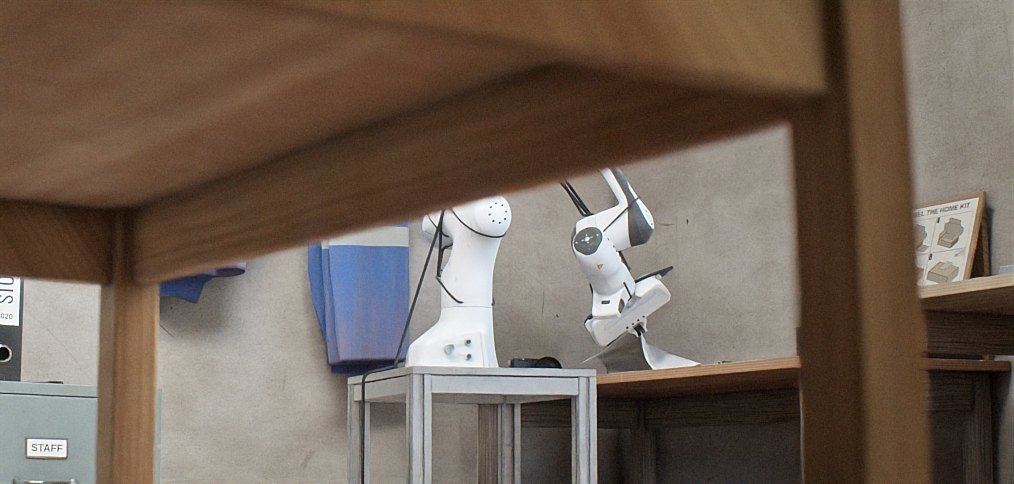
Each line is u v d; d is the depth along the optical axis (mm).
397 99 1210
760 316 3862
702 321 4046
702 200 4096
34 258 1683
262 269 3881
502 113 1138
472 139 1168
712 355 3999
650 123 993
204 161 1459
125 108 1252
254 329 3844
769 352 3820
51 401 2950
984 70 3316
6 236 1673
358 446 3538
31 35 1046
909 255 821
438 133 1210
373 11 707
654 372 3310
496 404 3900
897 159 829
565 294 4284
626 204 3533
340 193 1333
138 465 1681
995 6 3302
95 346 3654
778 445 3756
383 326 3840
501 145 1135
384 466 3942
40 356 3590
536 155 1096
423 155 1225
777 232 3841
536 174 1094
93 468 2965
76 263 1703
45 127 1324
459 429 4060
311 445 3861
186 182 1564
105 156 1442
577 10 761
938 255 3274
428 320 4074
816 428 817
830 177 828
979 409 3152
